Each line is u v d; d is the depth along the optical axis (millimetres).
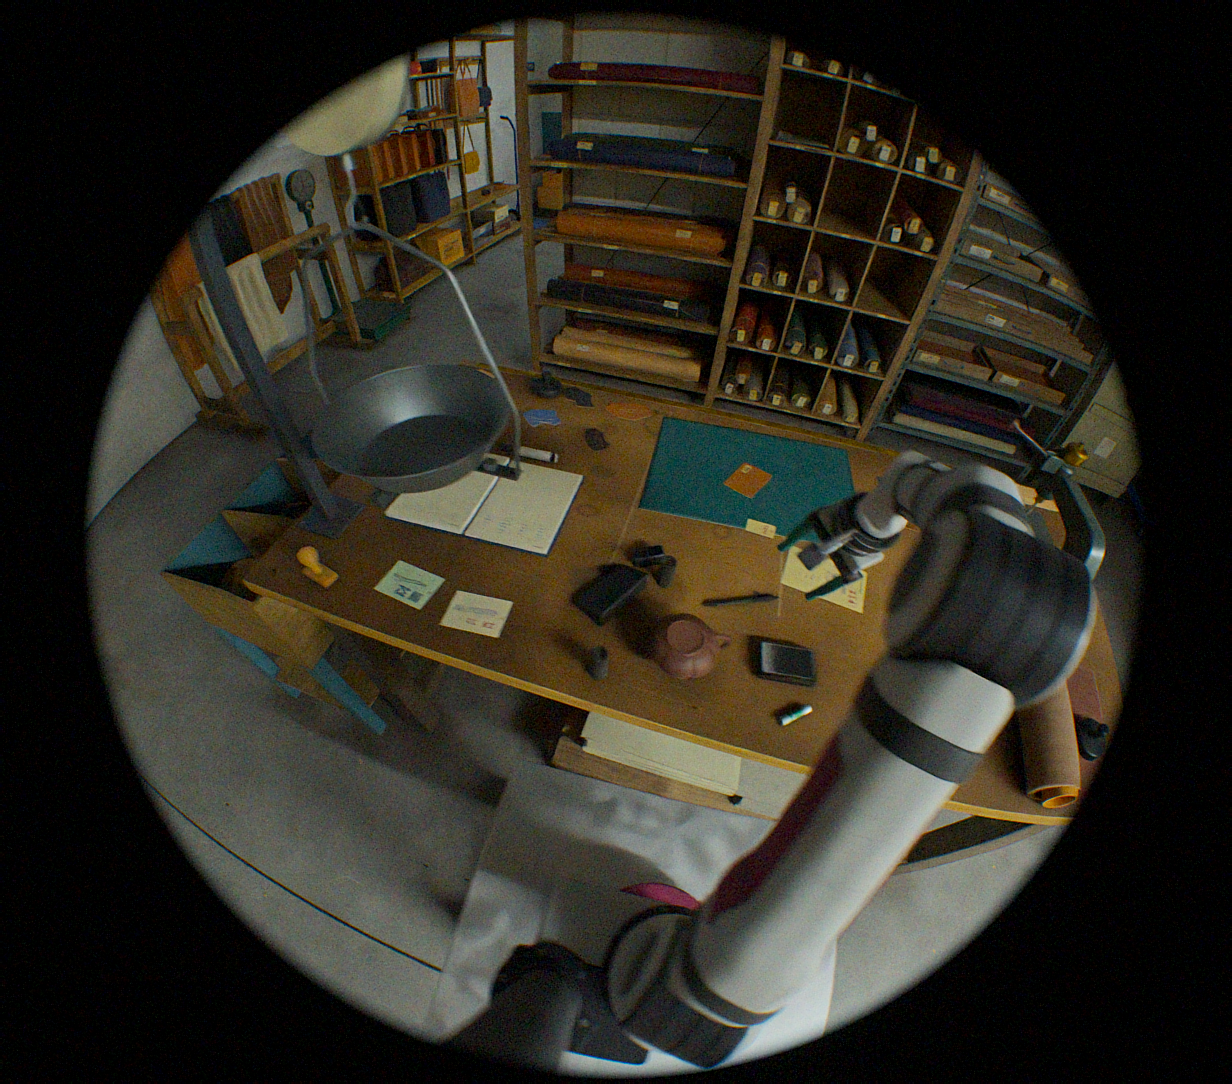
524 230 2178
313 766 1347
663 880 541
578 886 389
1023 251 1981
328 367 2899
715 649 675
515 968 337
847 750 196
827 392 2474
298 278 2775
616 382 2882
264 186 2220
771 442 1111
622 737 1218
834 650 748
